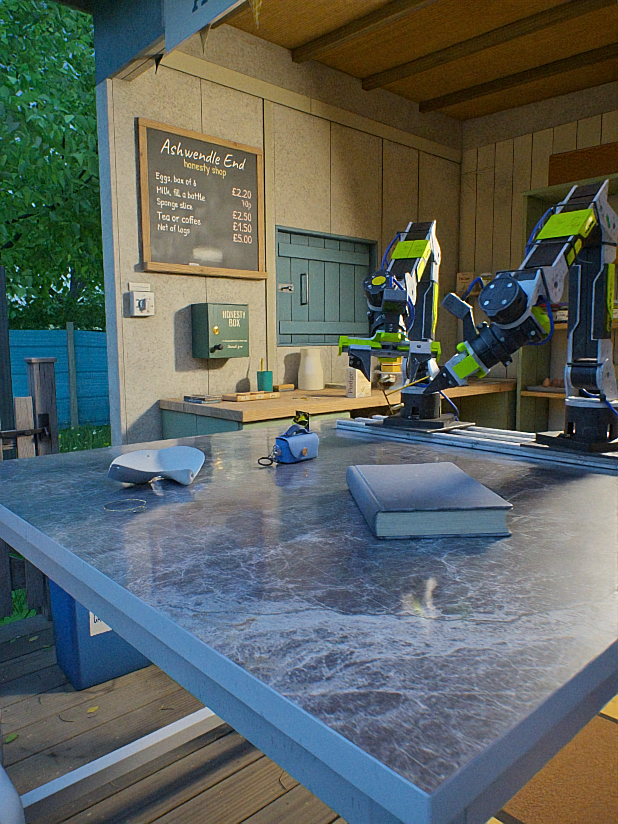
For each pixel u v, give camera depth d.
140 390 2.350
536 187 3.293
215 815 1.445
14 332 9.045
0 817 0.354
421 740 0.343
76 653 1.940
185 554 0.643
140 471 0.903
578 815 1.431
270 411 2.065
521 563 0.612
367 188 3.108
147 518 0.774
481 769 0.335
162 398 2.416
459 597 0.532
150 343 2.362
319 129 2.858
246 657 0.434
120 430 2.313
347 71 2.931
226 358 2.607
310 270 2.953
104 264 2.299
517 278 0.959
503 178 3.430
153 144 2.292
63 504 0.843
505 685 0.397
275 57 2.655
